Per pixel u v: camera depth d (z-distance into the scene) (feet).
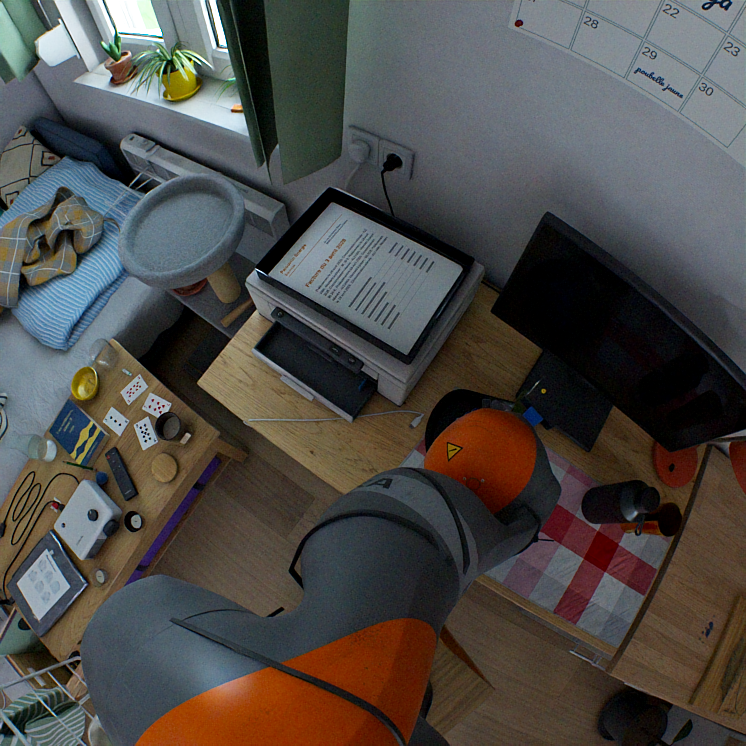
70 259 3.953
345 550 0.856
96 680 0.506
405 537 0.895
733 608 2.209
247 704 0.464
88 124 5.003
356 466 2.655
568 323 2.181
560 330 2.281
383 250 2.553
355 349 2.375
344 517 0.969
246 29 1.365
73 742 1.990
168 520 3.990
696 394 1.794
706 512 2.508
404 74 1.940
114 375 3.899
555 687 4.091
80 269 4.014
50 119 5.160
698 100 1.086
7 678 3.725
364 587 0.739
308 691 0.504
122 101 3.836
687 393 1.845
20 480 3.503
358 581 0.755
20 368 3.880
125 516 3.455
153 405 3.803
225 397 2.789
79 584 3.139
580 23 1.149
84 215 4.110
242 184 3.941
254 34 1.456
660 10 0.887
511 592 2.391
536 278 2.083
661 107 1.243
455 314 2.496
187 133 3.785
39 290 3.943
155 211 2.996
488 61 1.594
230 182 2.920
